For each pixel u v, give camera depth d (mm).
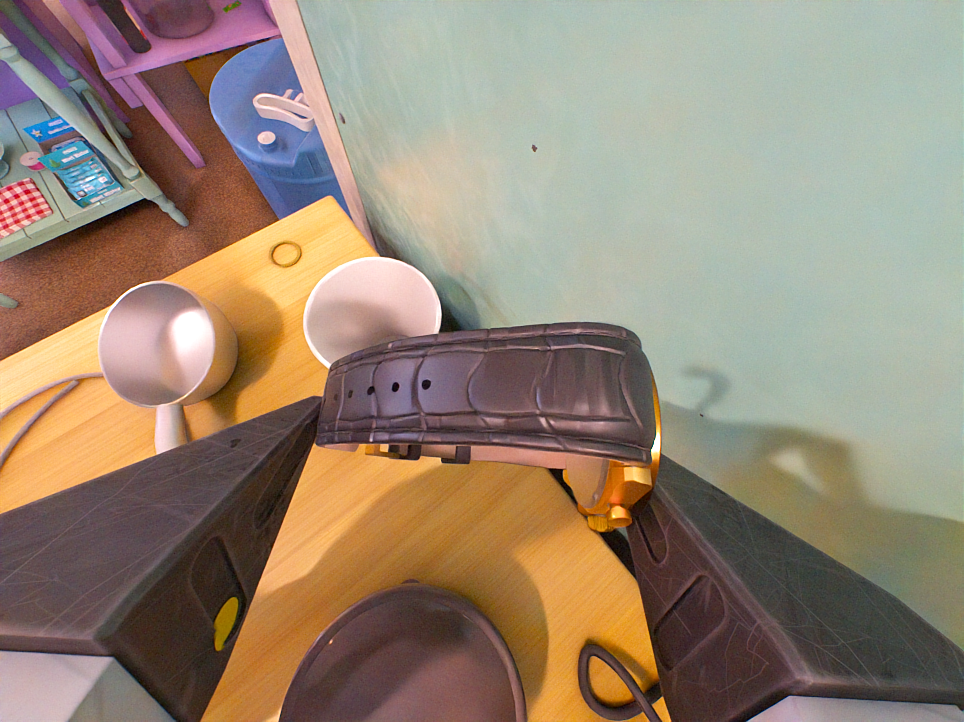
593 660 276
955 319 73
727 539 61
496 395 52
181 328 324
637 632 284
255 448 68
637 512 74
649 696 265
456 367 56
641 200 116
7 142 1215
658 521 72
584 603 288
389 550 290
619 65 97
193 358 323
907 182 68
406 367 61
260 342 338
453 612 226
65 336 327
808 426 115
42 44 1183
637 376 53
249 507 61
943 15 55
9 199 1136
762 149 83
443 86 166
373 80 218
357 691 210
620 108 104
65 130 1179
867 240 77
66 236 1343
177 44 1173
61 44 1267
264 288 356
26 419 303
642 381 54
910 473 98
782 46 71
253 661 261
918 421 89
